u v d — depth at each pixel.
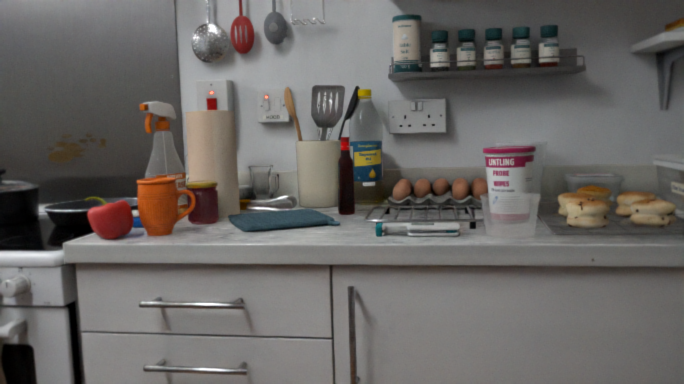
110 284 1.191
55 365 1.213
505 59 1.477
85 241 1.190
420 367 1.111
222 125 1.432
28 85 1.794
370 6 1.618
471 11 1.579
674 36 1.285
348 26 1.633
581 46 1.547
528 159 1.220
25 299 1.197
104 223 1.177
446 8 1.588
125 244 1.154
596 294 1.047
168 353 1.188
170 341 1.185
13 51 1.789
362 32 1.629
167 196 1.213
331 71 1.654
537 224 1.224
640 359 1.048
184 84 1.724
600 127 1.562
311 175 1.548
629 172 1.556
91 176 1.796
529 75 1.567
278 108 1.653
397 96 1.634
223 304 1.112
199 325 1.171
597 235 1.032
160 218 1.211
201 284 1.160
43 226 1.541
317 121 1.491
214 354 1.173
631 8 1.518
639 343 1.045
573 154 1.580
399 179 1.651
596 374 1.063
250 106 1.701
